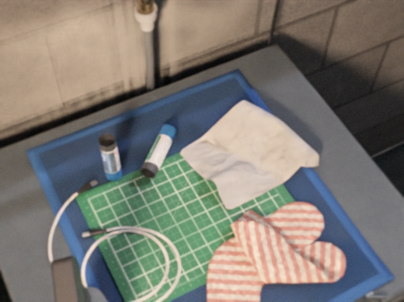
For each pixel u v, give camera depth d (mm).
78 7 963
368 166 1011
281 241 904
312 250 914
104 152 918
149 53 1045
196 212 952
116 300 872
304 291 885
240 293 876
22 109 1077
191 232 932
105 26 1019
